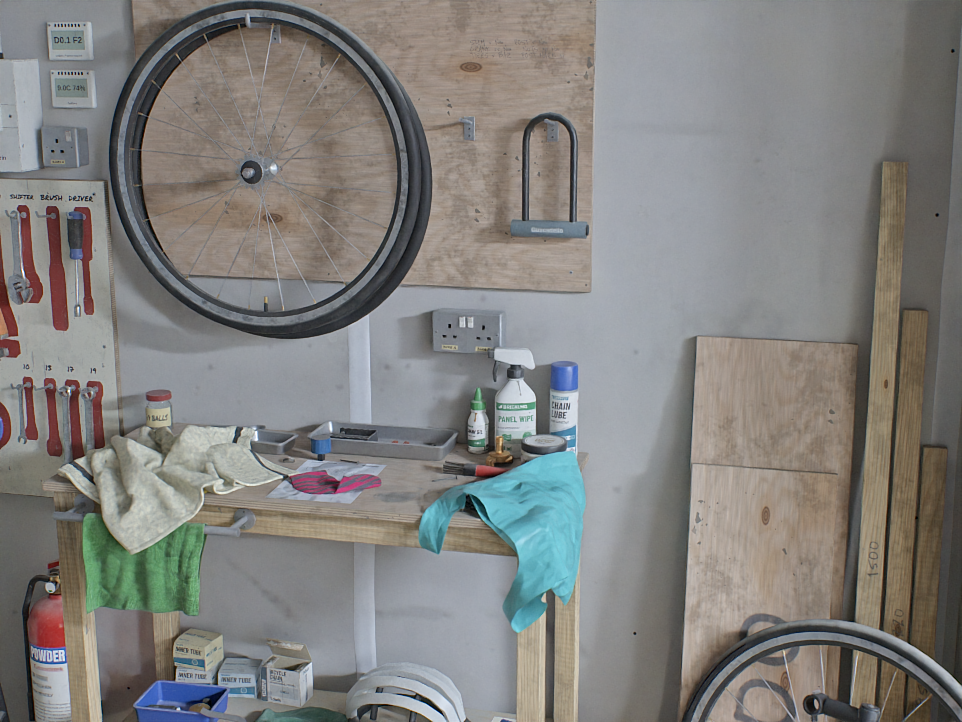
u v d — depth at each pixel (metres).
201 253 2.931
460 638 3.000
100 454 2.667
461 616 2.987
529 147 2.668
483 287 2.788
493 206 2.745
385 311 2.871
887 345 2.548
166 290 2.990
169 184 2.914
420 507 2.499
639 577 2.862
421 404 2.898
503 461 2.722
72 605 2.720
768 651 2.614
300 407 2.972
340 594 3.051
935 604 2.638
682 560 2.829
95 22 2.890
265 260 2.897
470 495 2.462
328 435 2.871
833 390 2.639
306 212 2.849
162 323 3.011
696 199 2.655
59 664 3.086
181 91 2.859
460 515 2.456
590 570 2.886
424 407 2.898
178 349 3.015
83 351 3.054
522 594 2.377
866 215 2.581
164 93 2.869
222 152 2.866
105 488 2.585
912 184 2.548
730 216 2.646
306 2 2.747
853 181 2.574
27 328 3.077
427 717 2.812
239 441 2.814
